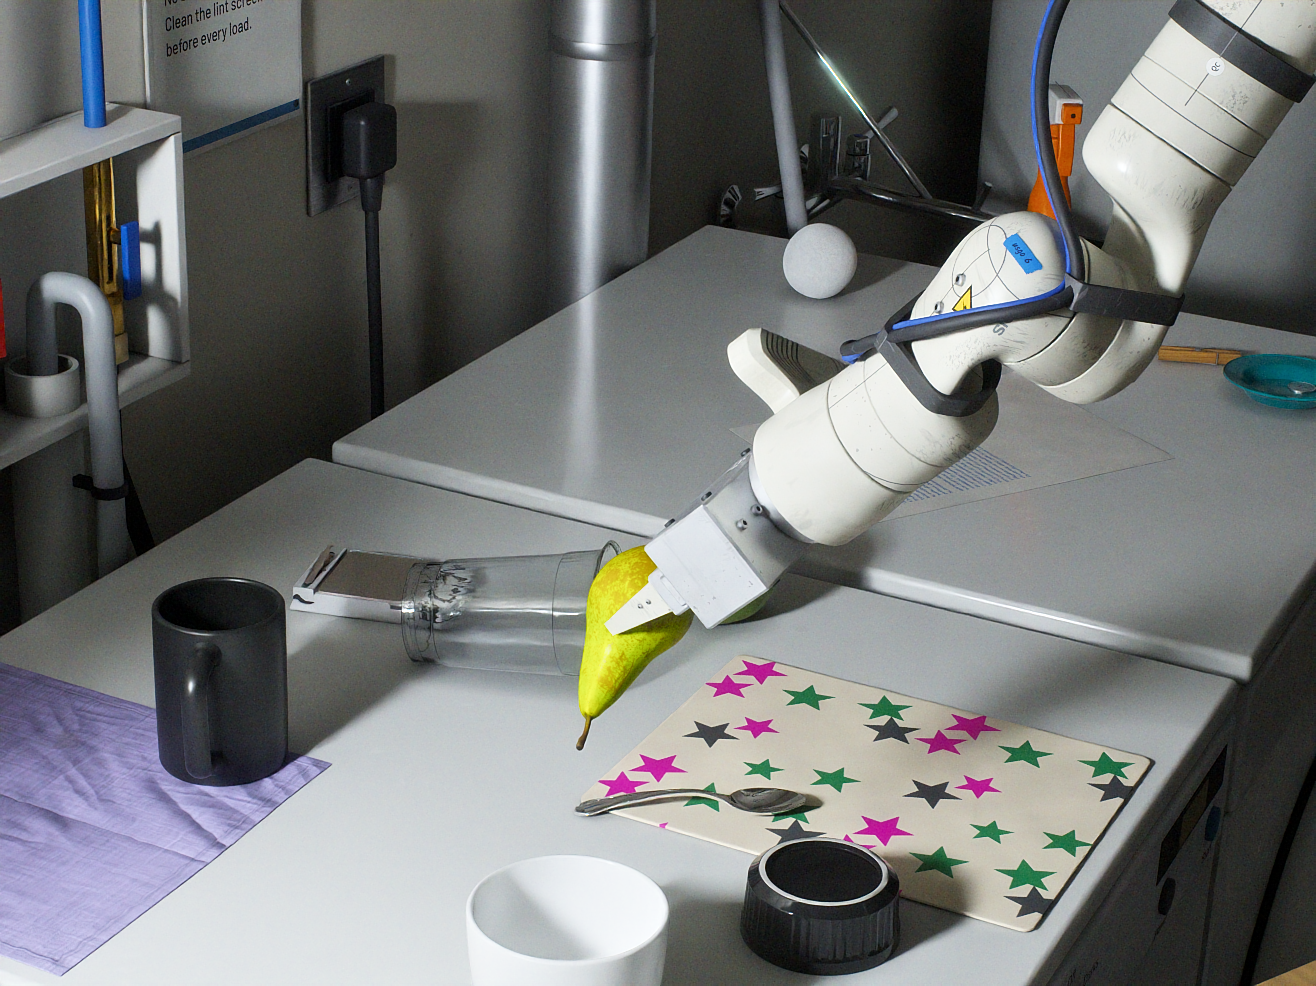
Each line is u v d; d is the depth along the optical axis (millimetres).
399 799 1598
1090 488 2080
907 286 2520
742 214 2937
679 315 2421
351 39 2224
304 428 2285
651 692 1737
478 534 1959
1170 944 1770
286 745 1629
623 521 2010
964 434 1276
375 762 1639
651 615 1373
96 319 1831
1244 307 3267
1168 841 1672
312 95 2179
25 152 1811
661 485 2056
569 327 2381
